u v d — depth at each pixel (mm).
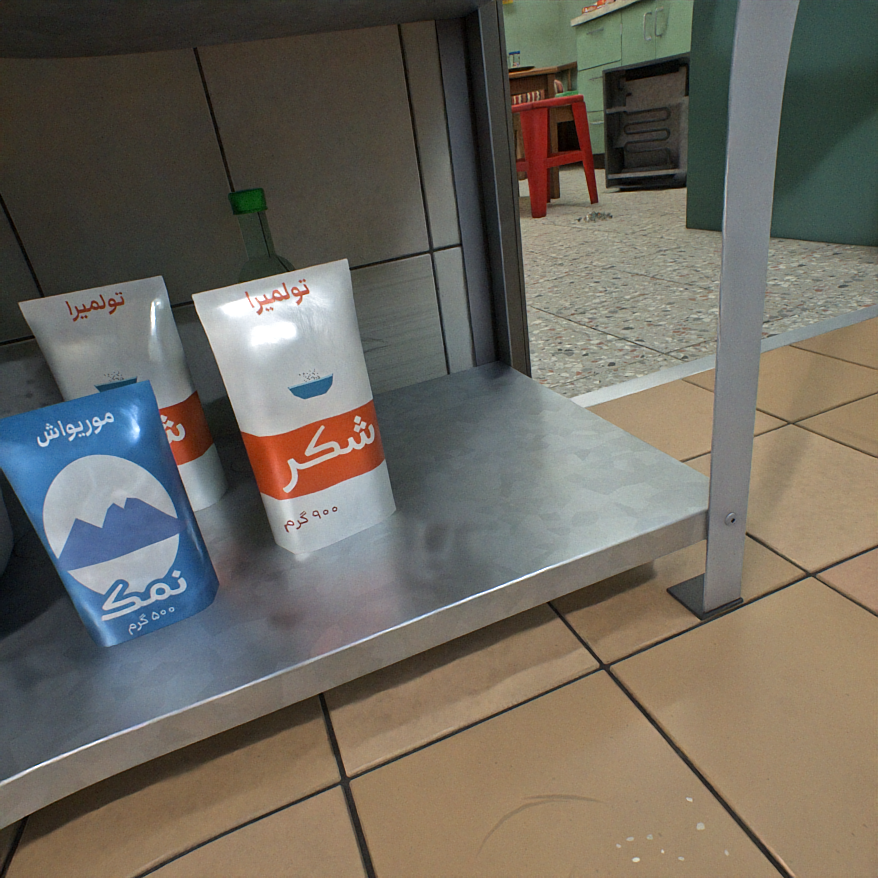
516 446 572
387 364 746
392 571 433
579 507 469
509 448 570
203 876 365
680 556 553
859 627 454
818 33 1371
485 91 640
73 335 491
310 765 419
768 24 324
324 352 434
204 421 553
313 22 540
